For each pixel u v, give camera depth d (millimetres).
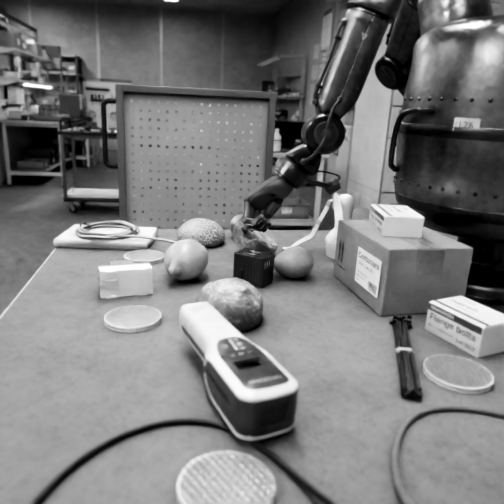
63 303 759
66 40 10126
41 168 6156
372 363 623
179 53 10510
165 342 651
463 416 522
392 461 441
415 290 764
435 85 862
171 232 1204
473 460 456
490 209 836
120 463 431
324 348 656
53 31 10044
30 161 6171
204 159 2264
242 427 453
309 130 825
